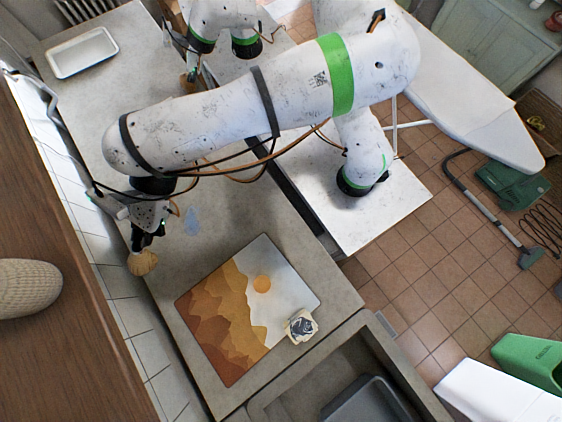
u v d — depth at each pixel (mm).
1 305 275
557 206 1870
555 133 1887
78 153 1092
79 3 1545
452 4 1760
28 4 1424
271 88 347
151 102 1074
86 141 1016
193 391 796
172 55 1154
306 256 872
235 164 982
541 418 1001
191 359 777
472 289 1691
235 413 734
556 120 1844
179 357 841
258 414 733
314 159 982
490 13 1613
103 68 1131
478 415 1180
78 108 1065
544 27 1488
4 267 286
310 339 793
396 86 373
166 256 874
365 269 1733
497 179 1774
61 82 1108
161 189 540
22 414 303
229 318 808
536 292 1684
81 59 1144
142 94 1087
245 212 922
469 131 1048
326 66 336
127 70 1128
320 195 936
